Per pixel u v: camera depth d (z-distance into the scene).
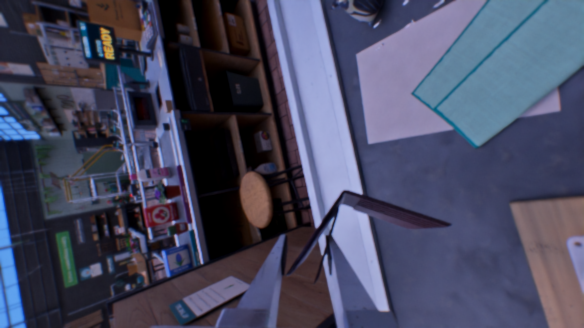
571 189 0.250
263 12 1.975
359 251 0.489
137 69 5.332
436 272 0.370
